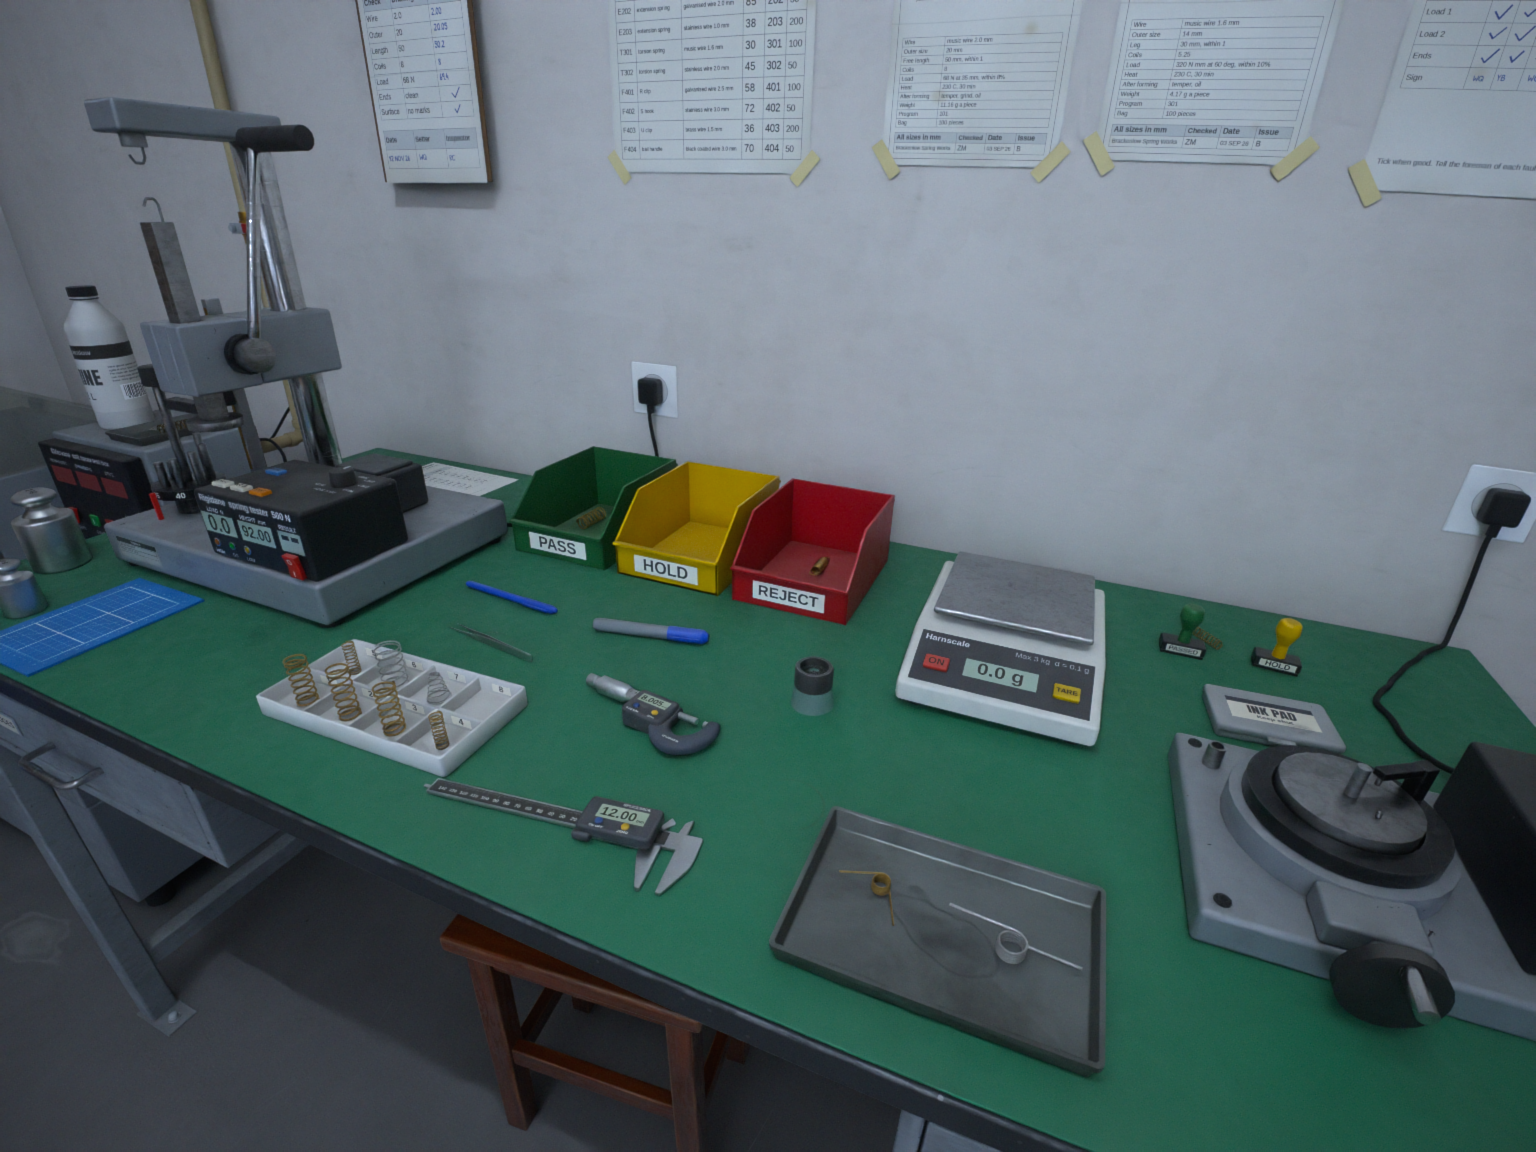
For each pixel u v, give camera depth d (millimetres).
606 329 1133
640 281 1077
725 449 1140
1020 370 927
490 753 629
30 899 1351
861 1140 1054
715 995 439
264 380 876
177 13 1195
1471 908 472
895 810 585
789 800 591
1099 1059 392
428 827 550
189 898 1377
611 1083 930
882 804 590
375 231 1225
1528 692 851
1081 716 651
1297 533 881
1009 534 1022
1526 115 654
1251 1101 389
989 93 815
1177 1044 418
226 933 1314
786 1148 1042
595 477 1148
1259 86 723
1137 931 488
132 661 731
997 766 637
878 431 1033
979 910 499
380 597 851
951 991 444
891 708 708
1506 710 734
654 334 1105
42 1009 1162
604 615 853
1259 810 512
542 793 588
